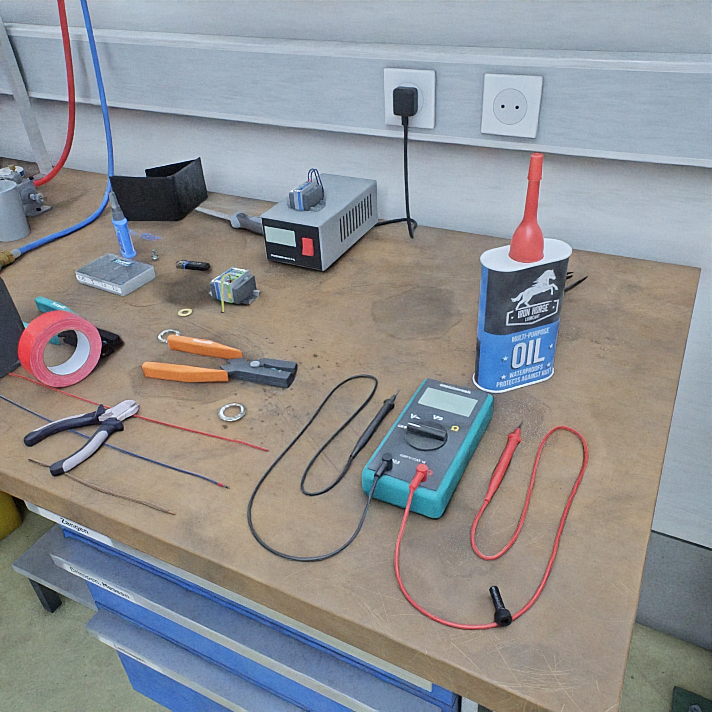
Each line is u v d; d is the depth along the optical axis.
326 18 1.088
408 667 0.553
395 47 1.033
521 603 0.560
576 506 0.642
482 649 0.529
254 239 1.173
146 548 0.663
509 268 0.694
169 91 1.245
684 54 0.885
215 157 1.348
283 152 1.265
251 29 1.159
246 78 1.154
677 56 0.879
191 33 1.219
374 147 1.172
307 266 1.058
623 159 0.946
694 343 1.099
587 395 0.777
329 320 0.941
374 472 0.644
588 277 1.002
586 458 0.689
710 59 0.854
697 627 1.438
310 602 0.572
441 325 0.915
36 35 1.321
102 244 1.186
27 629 1.584
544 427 0.736
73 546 0.828
